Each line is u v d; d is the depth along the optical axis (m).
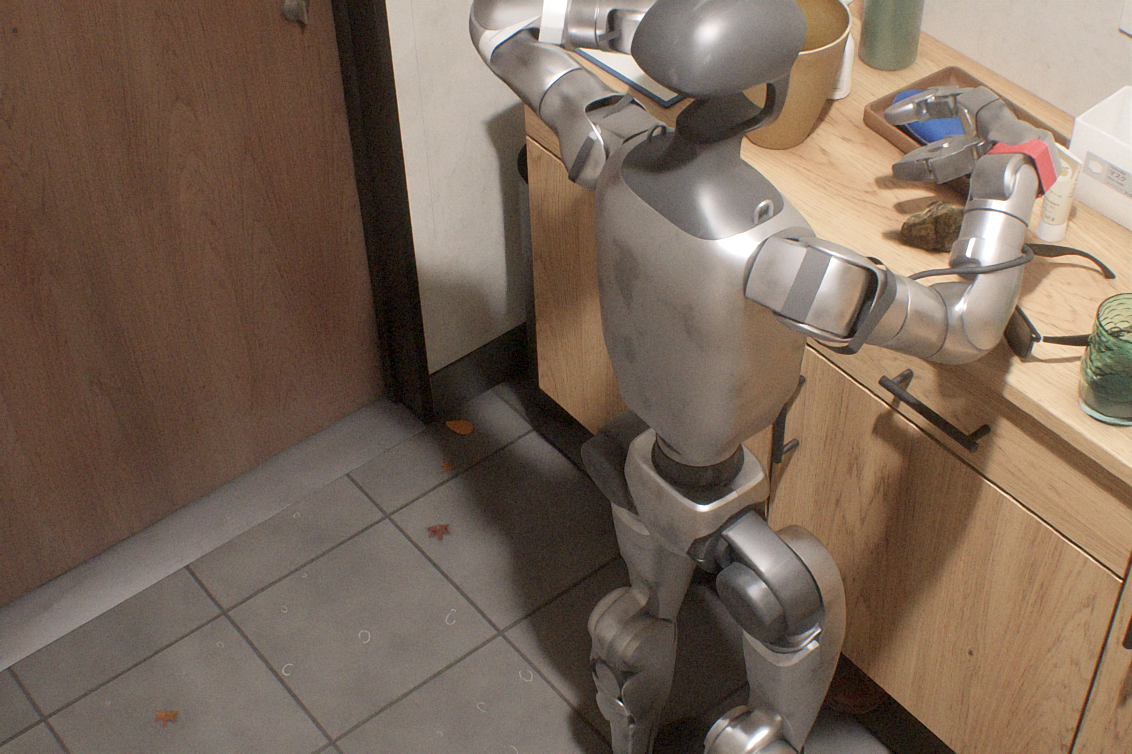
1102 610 1.805
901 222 1.912
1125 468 1.652
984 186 1.609
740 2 1.385
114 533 2.694
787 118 1.956
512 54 1.672
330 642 2.573
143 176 2.351
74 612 2.621
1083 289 1.825
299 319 2.698
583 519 2.732
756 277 1.471
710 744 1.991
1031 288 1.828
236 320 2.612
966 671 2.067
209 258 2.509
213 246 2.501
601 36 1.668
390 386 2.898
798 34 1.412
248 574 2.670
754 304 1.498
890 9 2.058
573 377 2.549
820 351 2.001
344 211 2.632
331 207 2.610
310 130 2.499
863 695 2.446
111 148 2.292
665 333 1.577
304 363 2.760
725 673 2.514
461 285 2.761
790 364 1.603
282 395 2.768
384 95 2.420
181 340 2.562
